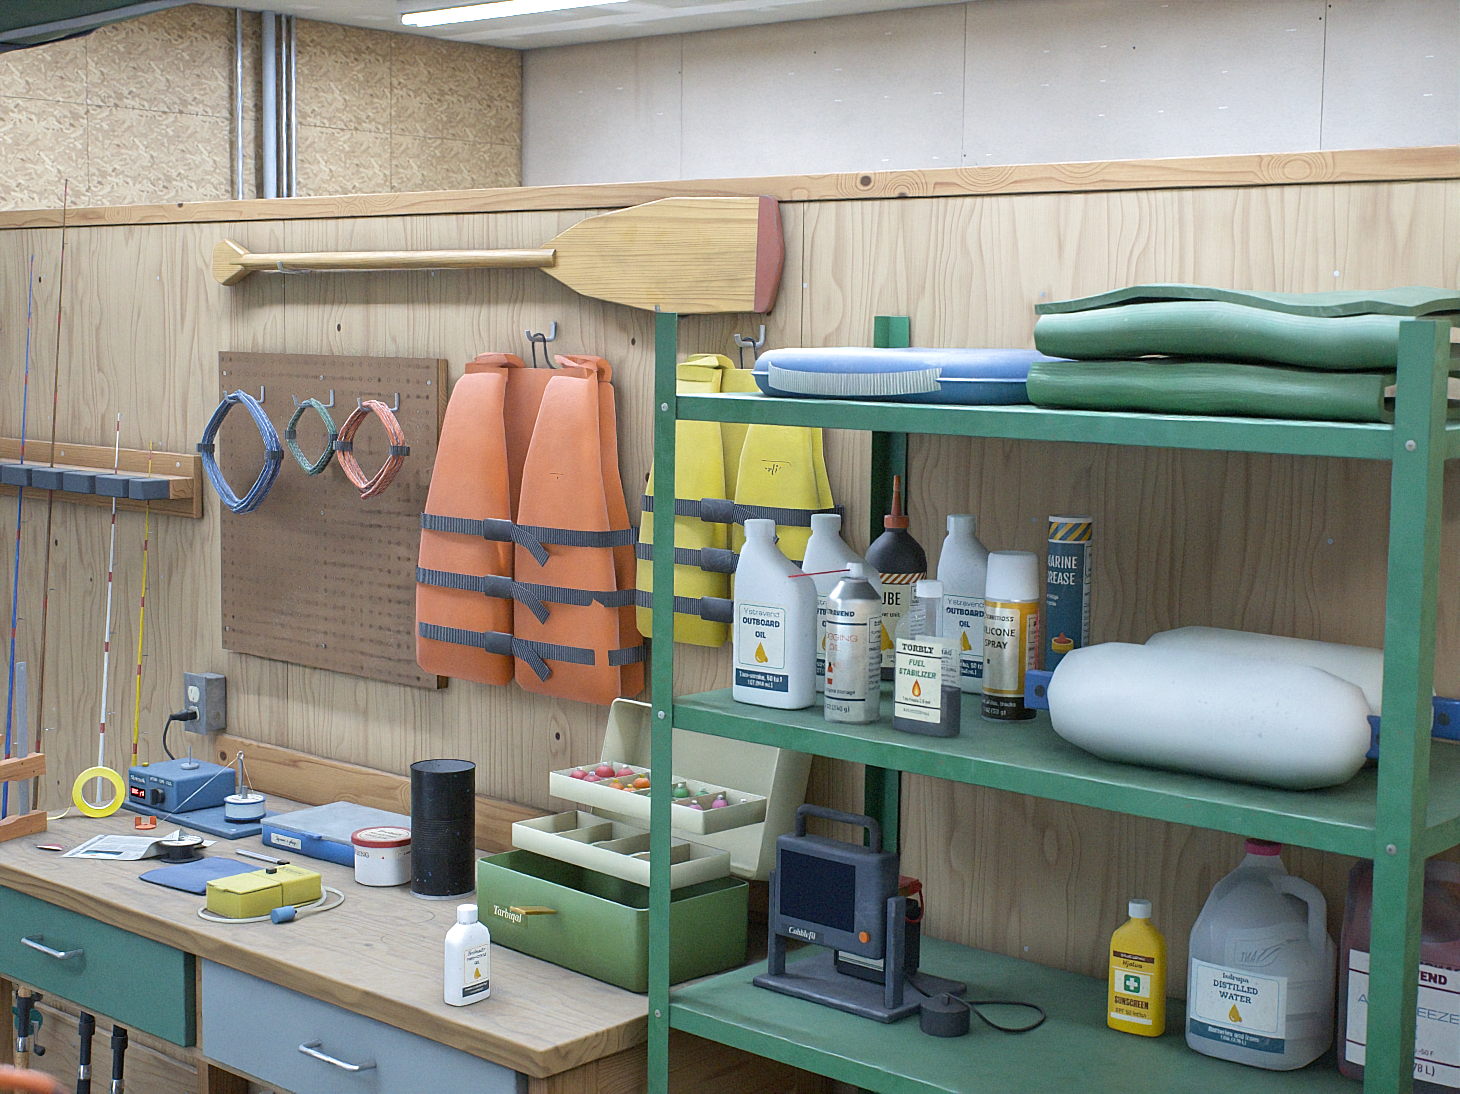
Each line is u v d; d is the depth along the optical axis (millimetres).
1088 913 2757
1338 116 5817
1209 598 2608
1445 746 2386
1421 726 1955
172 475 4044
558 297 3338
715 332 3122
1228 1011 2427
